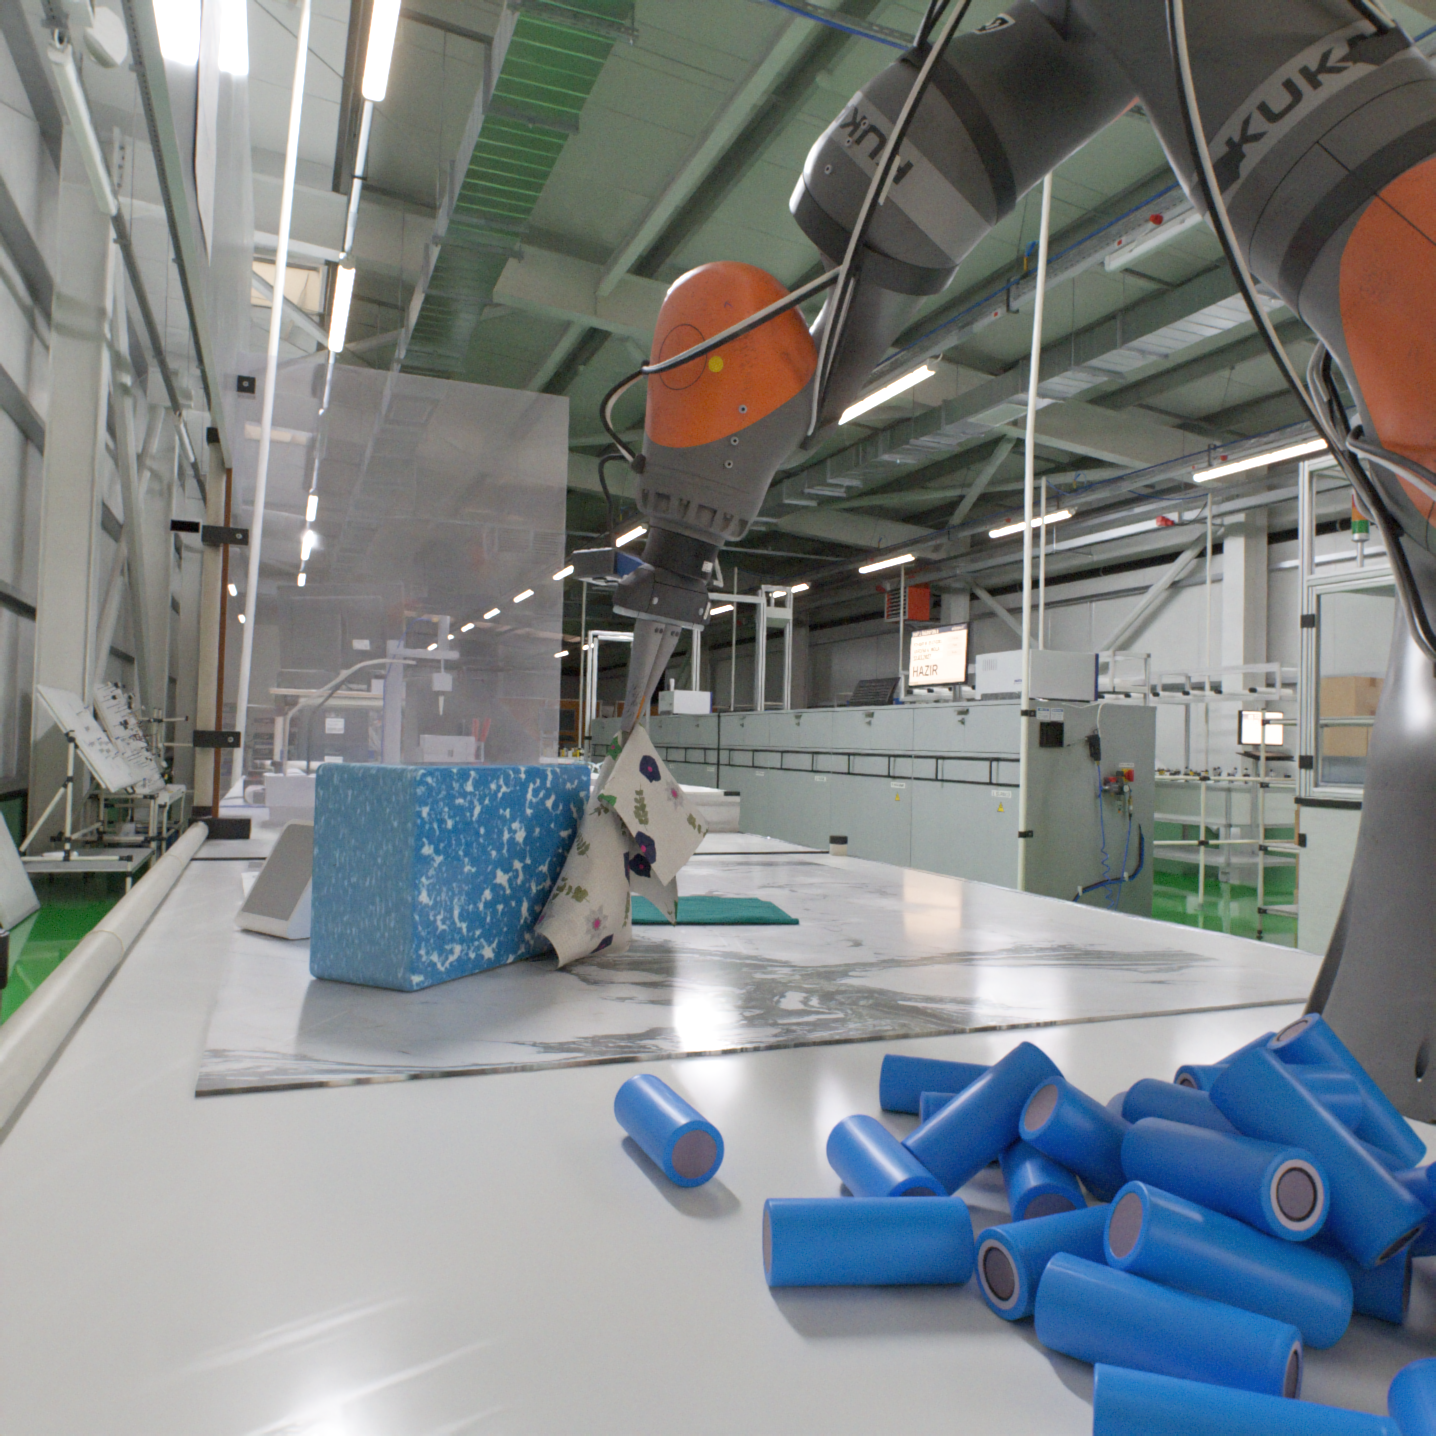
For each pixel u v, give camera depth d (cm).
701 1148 43.1
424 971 73.6
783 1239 34.3
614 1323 32.6
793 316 83.2
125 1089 52.3
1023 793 501.7
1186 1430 24.5
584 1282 35.0
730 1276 35.7
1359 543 400.7
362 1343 31.0
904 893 130.7
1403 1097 53.5
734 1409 28.5
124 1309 32.3
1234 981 83.7
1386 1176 32.6
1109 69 74.3
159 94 73.1
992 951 94.1
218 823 175.4
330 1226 38.5
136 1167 43.0
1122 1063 61.7
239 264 168.6
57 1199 39.8
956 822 552.8
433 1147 46.3
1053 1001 75.6
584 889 82.7
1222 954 96.9
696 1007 71.2
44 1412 27.2
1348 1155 33.0
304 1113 49.9
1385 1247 31.5
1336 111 59.1
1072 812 517.1
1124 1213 32.6
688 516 85.0
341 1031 62.9
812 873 149.0
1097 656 534.9
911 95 69.9
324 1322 32.1
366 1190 41.6
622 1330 32.2
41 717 825.2
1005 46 75.1
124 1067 55.7
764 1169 44.9
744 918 104.6
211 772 180.4
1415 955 55.3
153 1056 57.8
